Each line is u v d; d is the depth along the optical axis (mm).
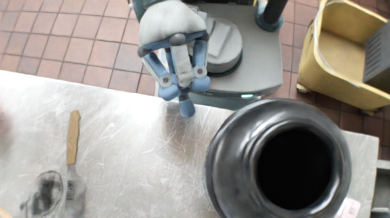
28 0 1706
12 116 600
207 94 863
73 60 1601
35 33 1648
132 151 584
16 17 1678
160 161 580
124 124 596
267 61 835
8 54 1622
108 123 597
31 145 586
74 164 572
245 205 288
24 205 556
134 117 599
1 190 562
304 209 279
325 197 280
